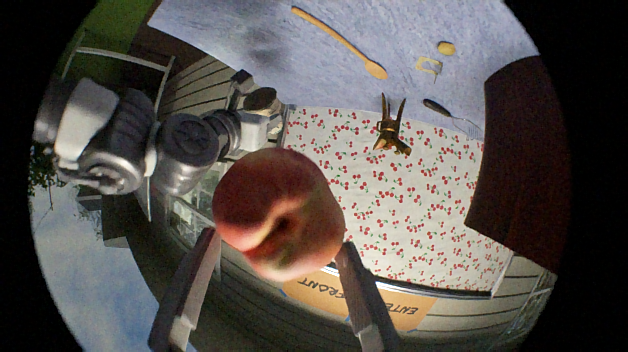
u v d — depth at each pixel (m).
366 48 0.256
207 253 0.083
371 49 0.254
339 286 0.749
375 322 0.058
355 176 0.668
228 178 0.085
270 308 0.953
